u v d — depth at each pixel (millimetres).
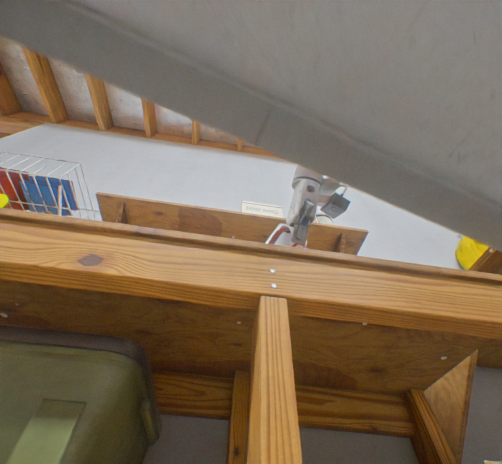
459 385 665
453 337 558
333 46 140
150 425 421
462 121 160
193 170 1837
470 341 564
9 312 555
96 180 1530
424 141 168
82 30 118
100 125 2181
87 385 306
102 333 594
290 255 432
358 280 409
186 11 133
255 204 1244
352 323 540
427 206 167
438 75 146
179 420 645
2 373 303
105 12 135
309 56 143
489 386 842
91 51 123
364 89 152
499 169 178
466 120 160
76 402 291
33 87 2172
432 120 161
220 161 2044
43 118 2248
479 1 127
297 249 437
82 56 124
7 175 963
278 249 430
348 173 155
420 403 678
